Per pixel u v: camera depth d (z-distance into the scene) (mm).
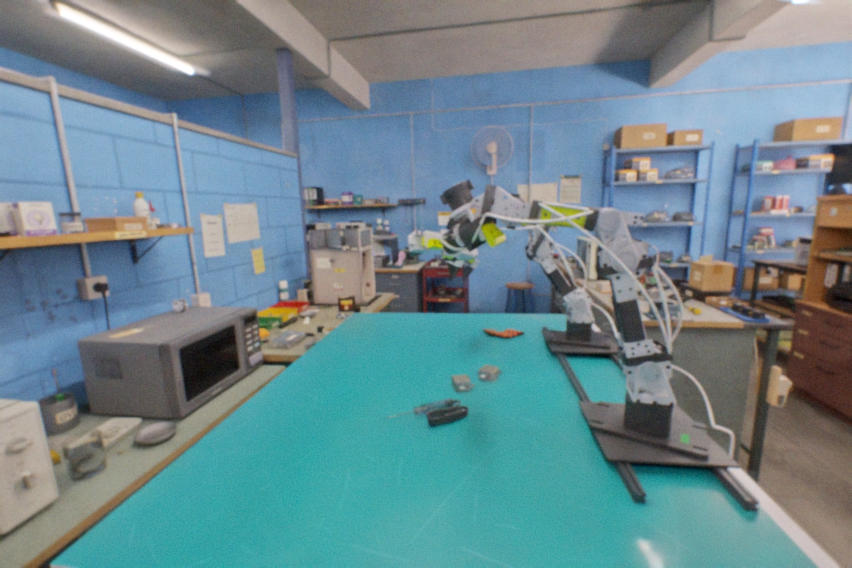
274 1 2478
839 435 2336
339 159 4600
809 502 1824
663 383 766
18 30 2944
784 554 553
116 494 922
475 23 3031
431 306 4749
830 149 3753
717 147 3927
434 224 4555
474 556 564
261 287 2435
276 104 4603
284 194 2703
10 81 1154
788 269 3240
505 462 772
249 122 4700
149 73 3887
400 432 888
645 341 762
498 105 4197
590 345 1316
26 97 1203
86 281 1341
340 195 4680
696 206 4059
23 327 1196
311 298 2832
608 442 784
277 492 707
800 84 3696
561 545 579
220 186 2064
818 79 3684
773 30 3319
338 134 4546
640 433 794
